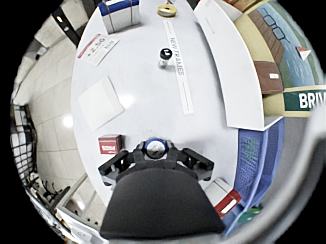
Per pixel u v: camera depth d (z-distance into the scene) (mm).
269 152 267
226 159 245
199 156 121
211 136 227
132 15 130
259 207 235
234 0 98
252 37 146
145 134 191
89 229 133
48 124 651
